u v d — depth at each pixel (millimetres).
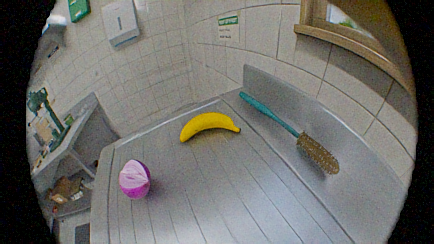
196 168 227
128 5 461
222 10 398
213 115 286
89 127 759
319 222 116
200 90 1185
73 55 365
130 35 624
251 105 338
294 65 248
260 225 141
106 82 732
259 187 190
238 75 500
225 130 302
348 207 105
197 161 239
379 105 77
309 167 194
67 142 294
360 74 103
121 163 229
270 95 346
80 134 691
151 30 768
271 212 154
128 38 633
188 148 266
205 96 1087
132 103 1013
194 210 166
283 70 287
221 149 259
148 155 251
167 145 274
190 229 142
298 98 255
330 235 91
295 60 239
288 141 251
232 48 460
